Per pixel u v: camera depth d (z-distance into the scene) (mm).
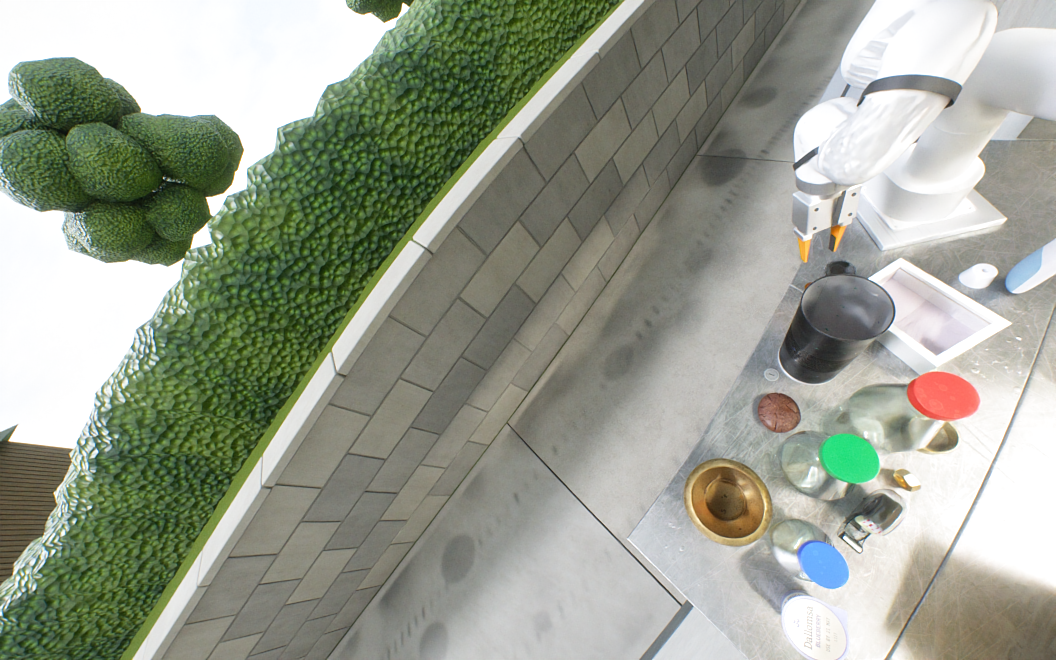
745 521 400
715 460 422
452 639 1408
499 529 1585
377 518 1512
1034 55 238
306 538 1258
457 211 1099
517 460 1737
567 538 1380
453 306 1295
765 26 1993
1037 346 310
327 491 1238
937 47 192
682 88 1650
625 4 1276
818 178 334
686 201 1920
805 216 385
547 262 1545
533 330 1695
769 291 1386
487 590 1449
